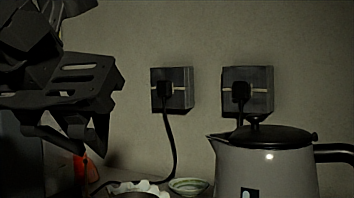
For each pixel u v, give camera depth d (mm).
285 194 494
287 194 494
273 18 903
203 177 1050
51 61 368
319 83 855
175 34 1064
